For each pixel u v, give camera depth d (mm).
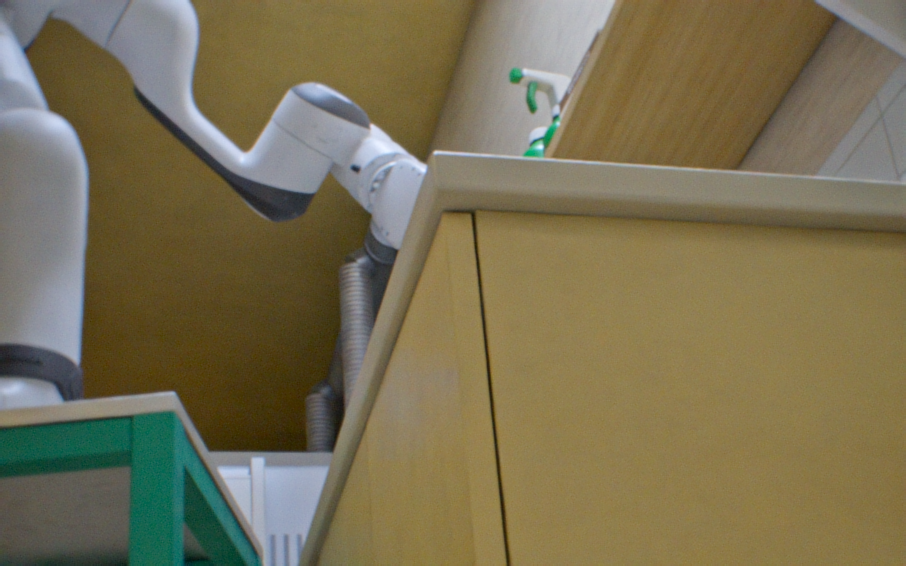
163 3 1623
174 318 4197
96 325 4184
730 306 855
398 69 3239
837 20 1429
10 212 1312
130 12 1608
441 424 824
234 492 2945
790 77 1509
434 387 847
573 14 2337
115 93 3205
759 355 844
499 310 809
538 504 757
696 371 826
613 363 813
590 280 837
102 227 3705
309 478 3140
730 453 805
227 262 3936
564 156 1600
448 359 810
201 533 1258
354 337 3465
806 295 875
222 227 3769
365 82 3269
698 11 1393
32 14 1550
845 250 902
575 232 851
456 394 786
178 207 3658
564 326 816
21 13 1539
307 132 1684
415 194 1612
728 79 1501
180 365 4482
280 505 3091
